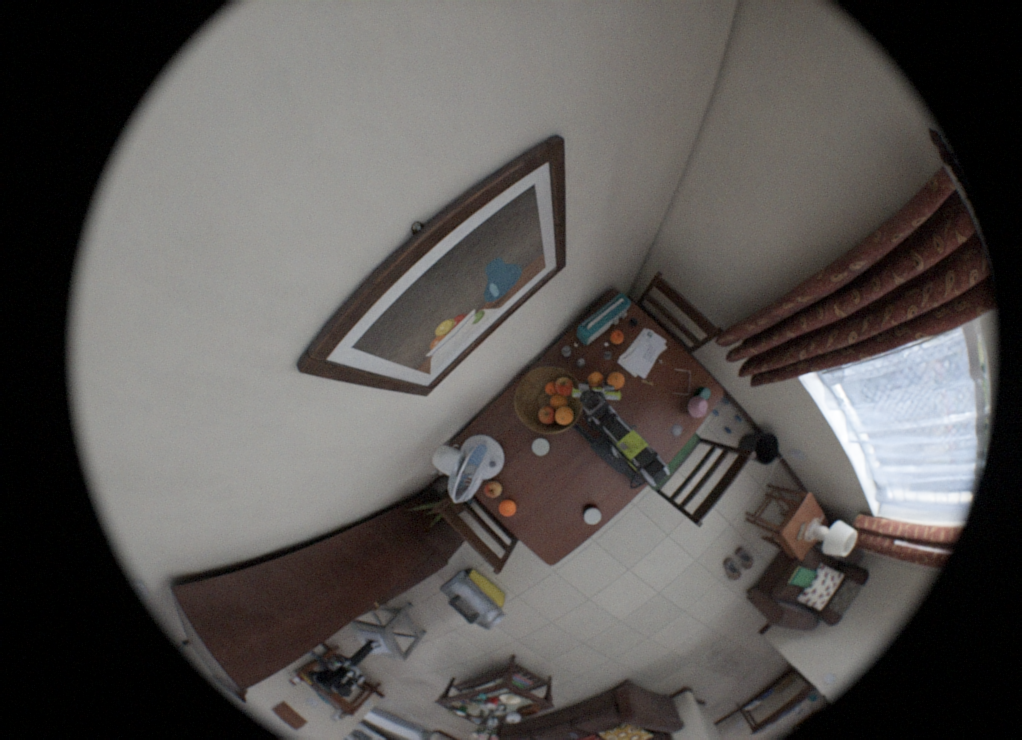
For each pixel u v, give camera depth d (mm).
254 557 459
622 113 379
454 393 860
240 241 144
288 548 651
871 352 427
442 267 391
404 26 101
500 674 1298
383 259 308
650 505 1723
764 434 1559
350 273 282
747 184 662
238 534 342
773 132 434
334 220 218
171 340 114
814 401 975
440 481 1929
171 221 68
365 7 64
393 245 304
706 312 1407
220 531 274
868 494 719
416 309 417
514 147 312
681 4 160
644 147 528
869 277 362
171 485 136
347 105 137
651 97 378
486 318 628
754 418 1664
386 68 130
